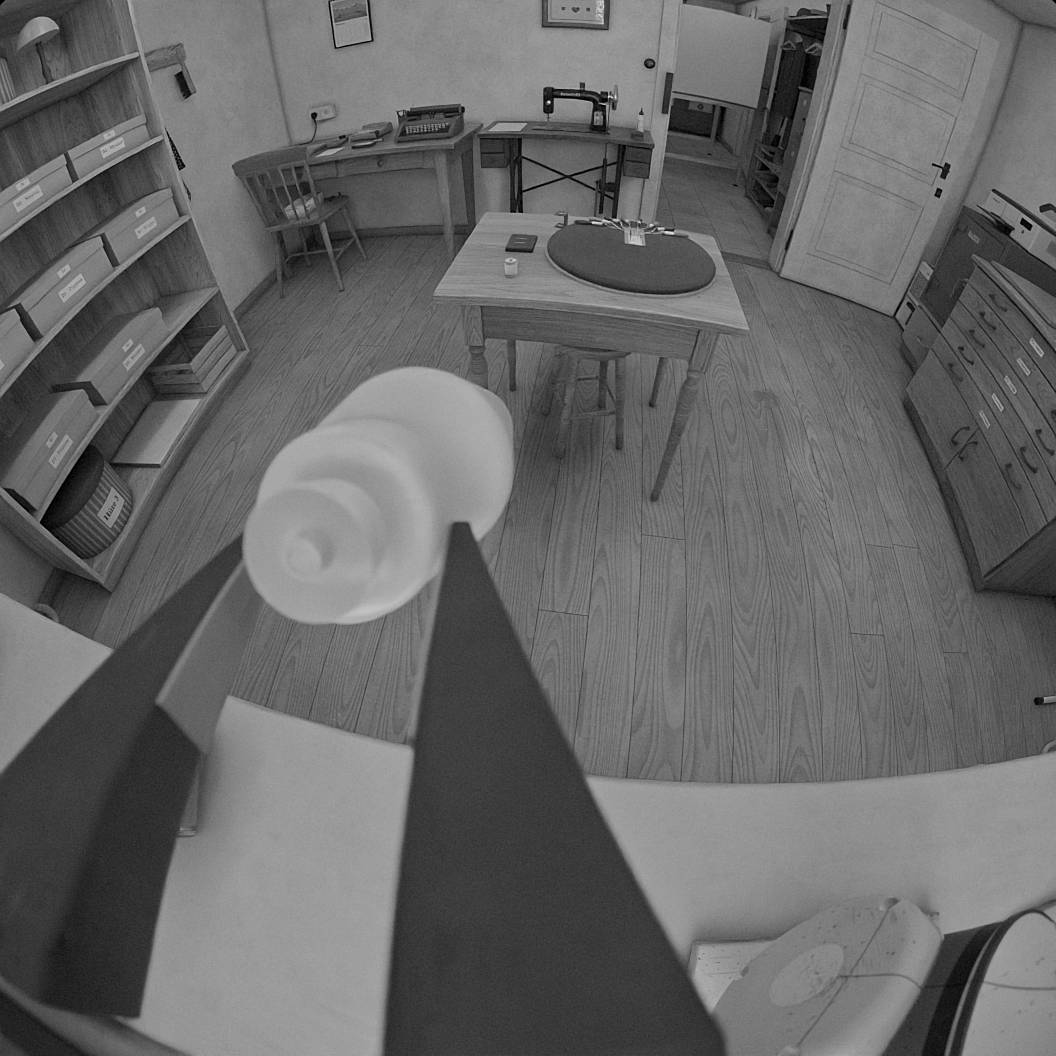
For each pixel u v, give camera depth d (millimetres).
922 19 854
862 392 1892
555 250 1028
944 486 1562
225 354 1782
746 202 3364
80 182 767
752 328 2120
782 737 1105
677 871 250
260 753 288
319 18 1453
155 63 970
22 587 1137
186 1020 163
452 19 1522
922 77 1125
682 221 2915
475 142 2169
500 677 71
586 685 1205
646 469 1597
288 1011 185
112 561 1288
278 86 1794
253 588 97
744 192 3559
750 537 1449
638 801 277
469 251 1089
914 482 1594
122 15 537
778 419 1754
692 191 3399
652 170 2171
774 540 1442
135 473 1497
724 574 1378
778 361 1975
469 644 76
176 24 933
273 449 1665
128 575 1359
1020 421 1065
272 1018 180
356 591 82
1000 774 251
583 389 1817
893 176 1664
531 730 63
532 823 51
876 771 1022
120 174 1080
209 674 77
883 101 1349
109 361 1155
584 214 2496
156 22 834
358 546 81
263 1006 184
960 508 1406
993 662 1156
